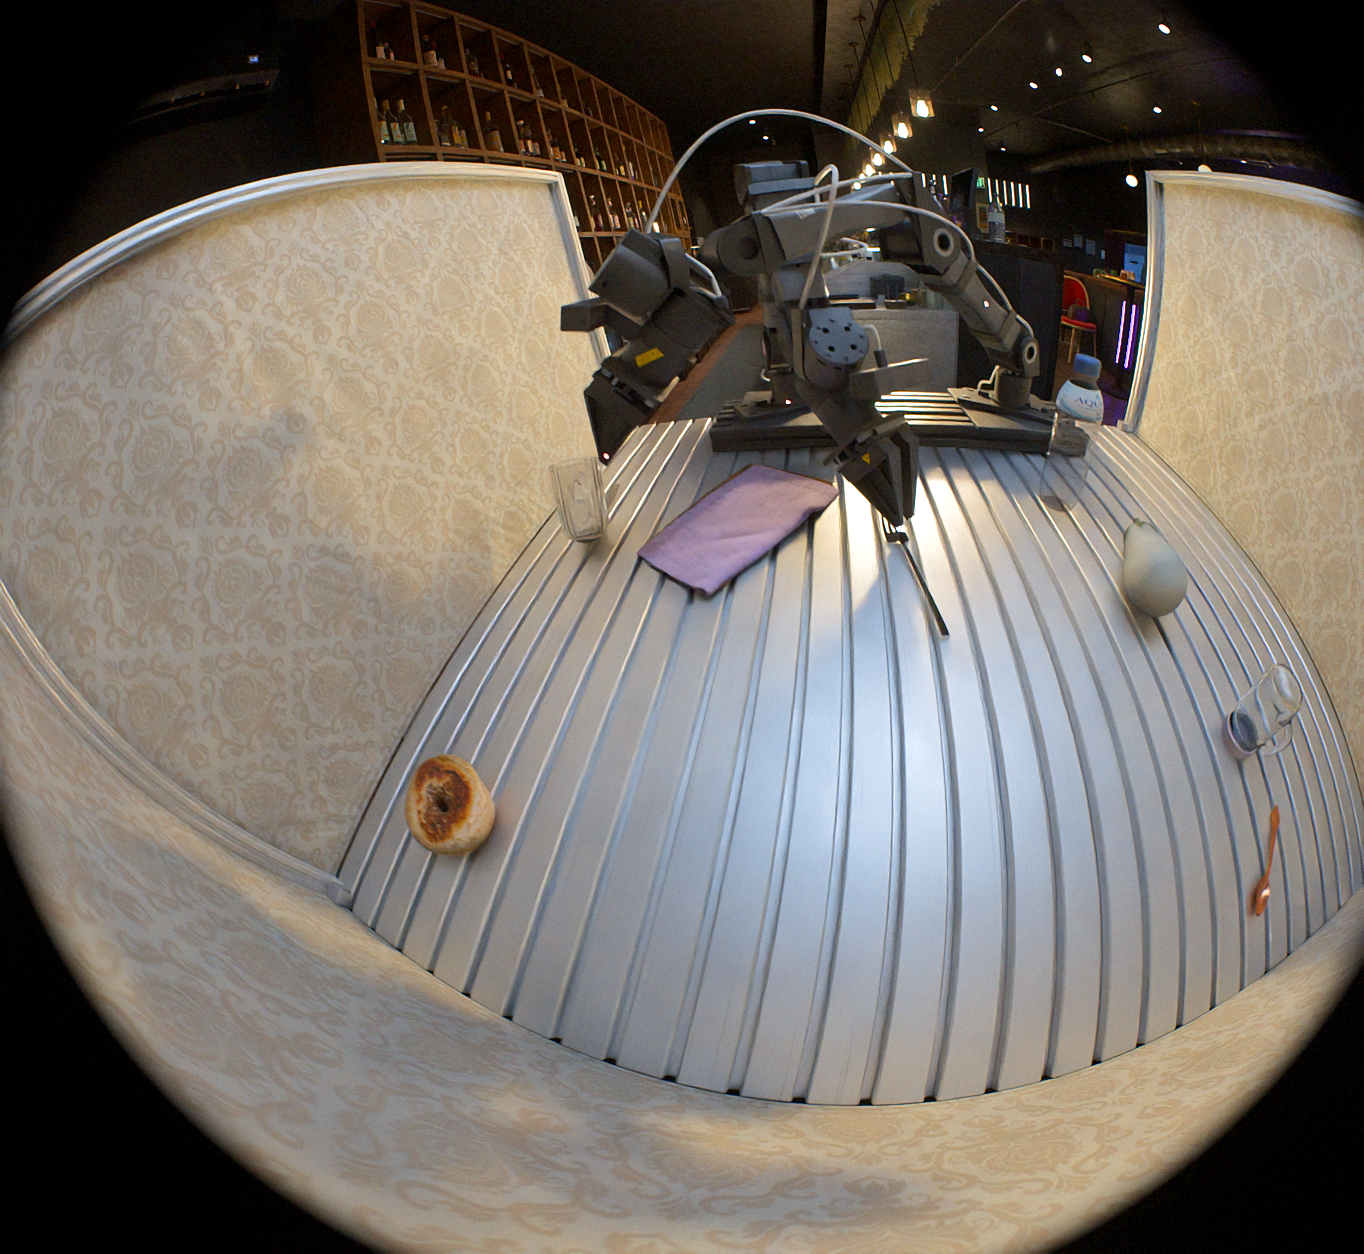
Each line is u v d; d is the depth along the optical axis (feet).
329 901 0.685
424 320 1.199
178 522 0.475
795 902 0.741
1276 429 0.668
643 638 1.444
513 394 1.781
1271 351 0.550
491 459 1.689
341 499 1.003
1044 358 3.981
